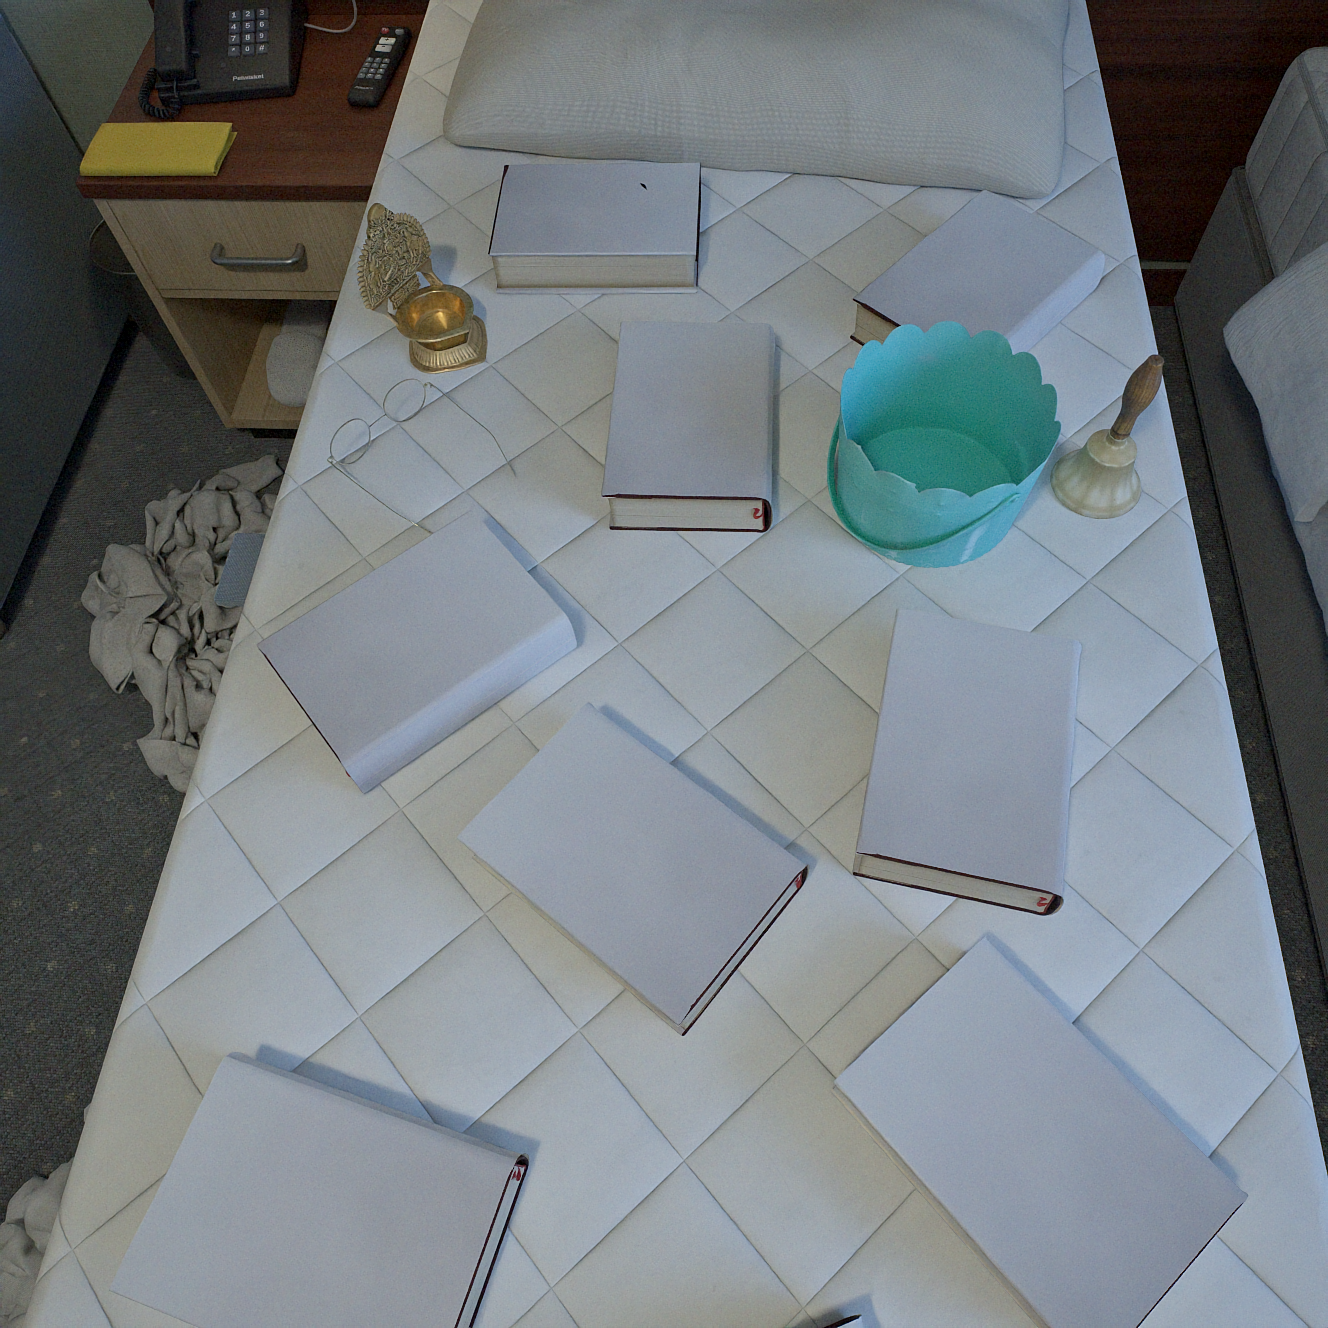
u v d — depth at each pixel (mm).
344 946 837
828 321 1141
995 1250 671
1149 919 820
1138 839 851
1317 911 1353
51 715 1701
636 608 976
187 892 864
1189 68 1620
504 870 806
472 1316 709
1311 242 1437
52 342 1820
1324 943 1334
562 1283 719
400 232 1077
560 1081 781
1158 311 2022
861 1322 666
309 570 1013
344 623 919
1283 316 1267
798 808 876
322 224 1508
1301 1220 718
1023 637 884
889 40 1156
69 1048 1449
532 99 1224
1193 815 858
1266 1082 760
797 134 1194
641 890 794
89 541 1867
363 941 838
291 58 1535
